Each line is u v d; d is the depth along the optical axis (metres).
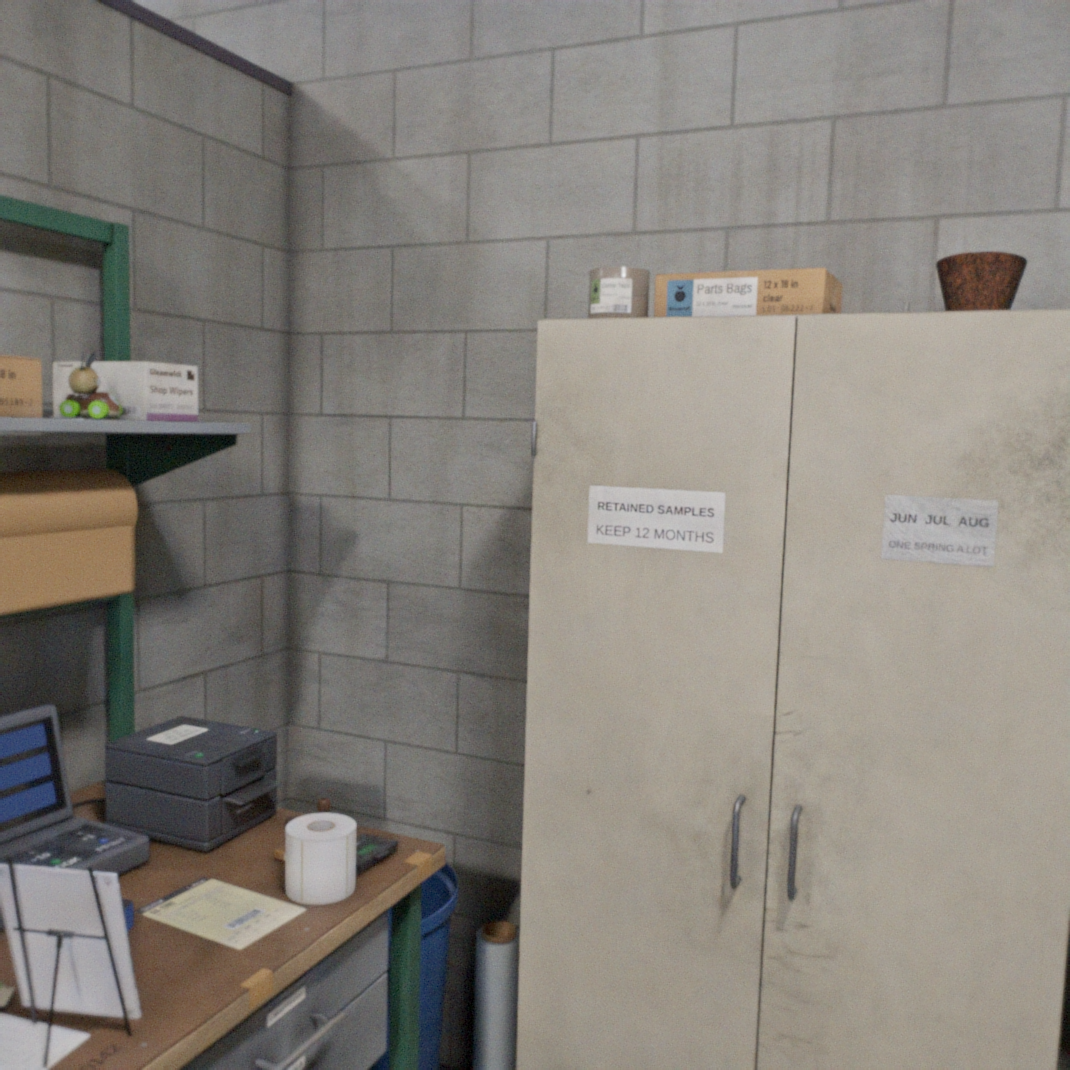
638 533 1.738
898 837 1.603
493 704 2.417
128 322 2.006
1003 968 1.554
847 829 1.634
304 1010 1.514
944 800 1.570
